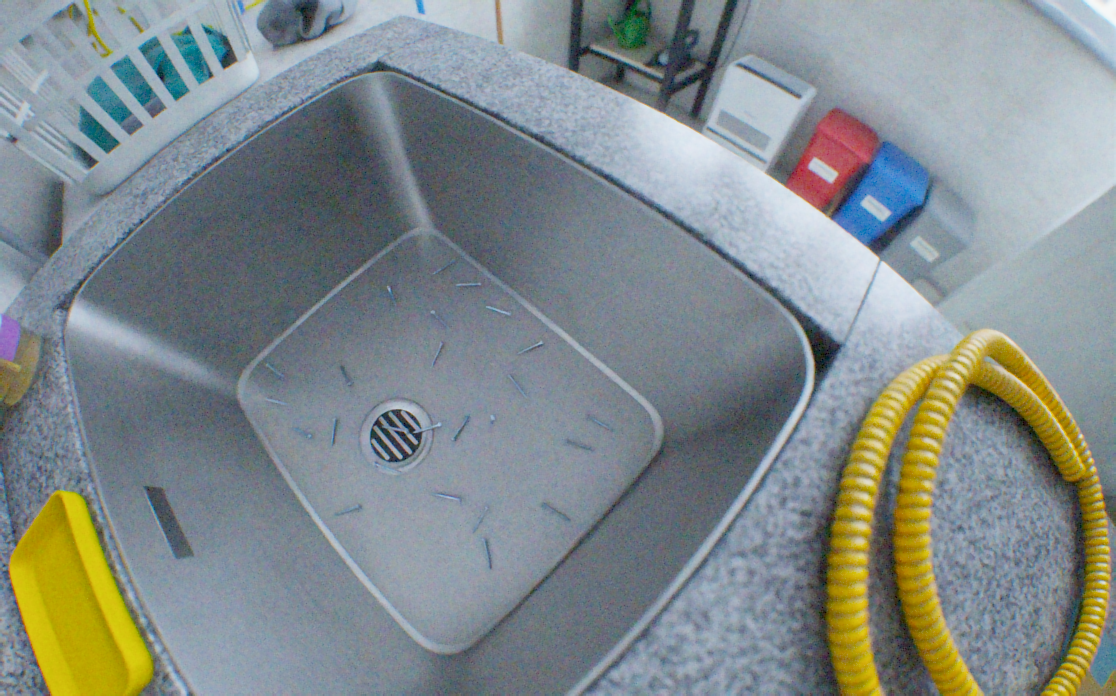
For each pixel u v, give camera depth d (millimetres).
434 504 348
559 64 1444
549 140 231
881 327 181
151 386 249
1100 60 341
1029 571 121
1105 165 483
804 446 156
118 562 125
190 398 295
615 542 249
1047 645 100
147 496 171
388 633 274
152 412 230
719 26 1161
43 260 266
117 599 112
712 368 269
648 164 223
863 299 190
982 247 994
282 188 305
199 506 211
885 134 1045
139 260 230
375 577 318
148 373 255
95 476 143
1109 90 368
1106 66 336
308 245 370
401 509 345
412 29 314
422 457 364
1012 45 525
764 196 216
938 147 920
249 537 234
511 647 222
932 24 667
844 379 169
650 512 241
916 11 674
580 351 411
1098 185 530
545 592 280
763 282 192
